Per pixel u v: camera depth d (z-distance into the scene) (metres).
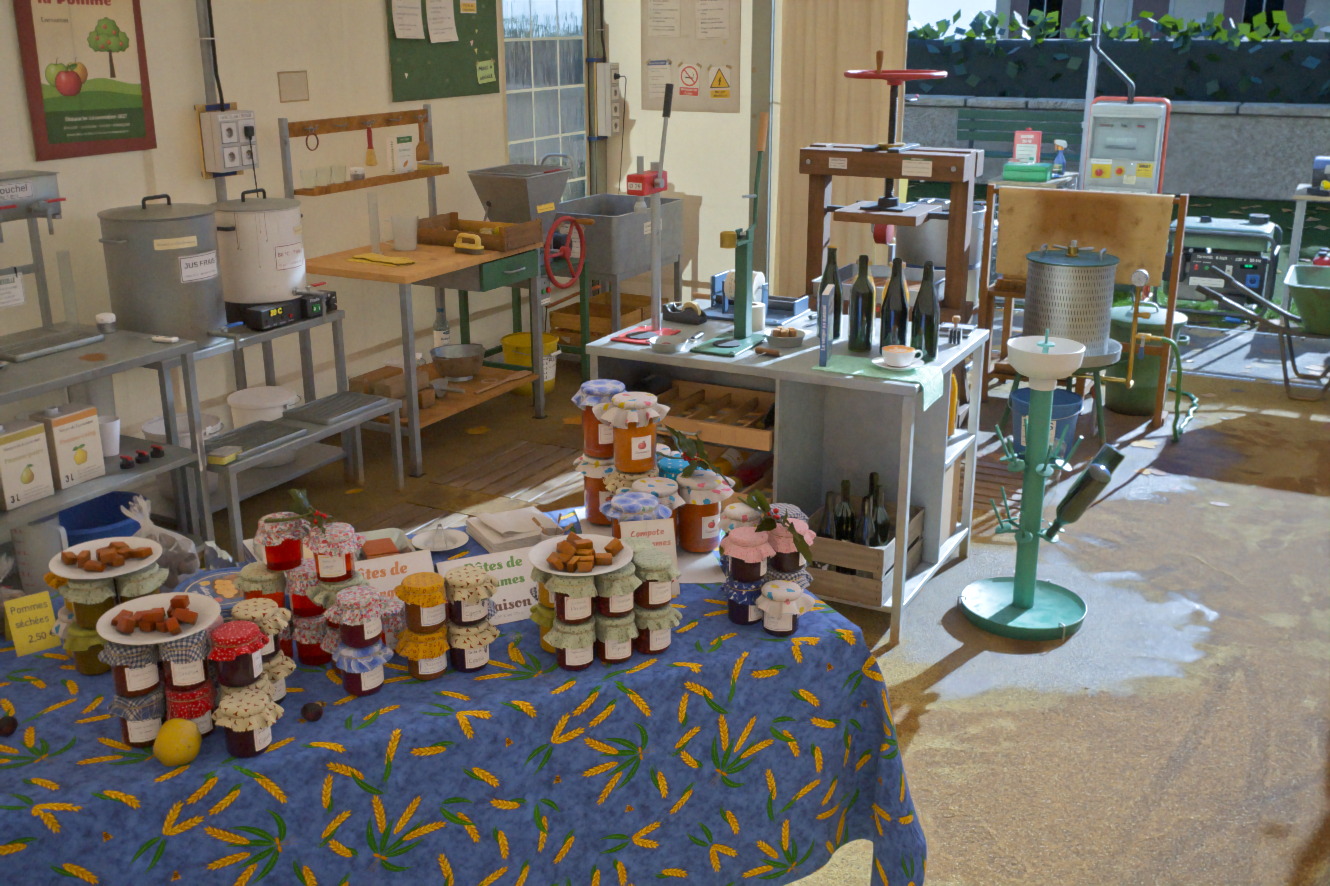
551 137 7.325
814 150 5.831
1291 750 3.418
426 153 6.075
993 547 4.726
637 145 7.663
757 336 4.289
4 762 1.979
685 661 2.279
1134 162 8.432
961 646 3.988
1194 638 4.032
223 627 2.020
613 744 2.238
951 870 2.945
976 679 3.789
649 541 2.344
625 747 2.250
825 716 2.410
